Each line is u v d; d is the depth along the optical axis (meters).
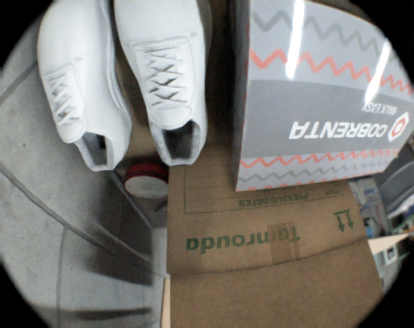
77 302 0.218
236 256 0.271
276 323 0.187
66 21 0.127
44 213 0.204
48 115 0.222
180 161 0.293
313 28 0.110
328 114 0.182
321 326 0.166
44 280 0.165
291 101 0.171
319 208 0.305
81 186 0.314
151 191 0.452
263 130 0.202
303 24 0.108
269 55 0.134
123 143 0.299
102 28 0.171
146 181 0.416
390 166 1.293
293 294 0.215
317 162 0.252
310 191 0.326
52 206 0.225
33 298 0.130
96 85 0.209
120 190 0.496
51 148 0.233
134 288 0.471
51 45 0.139
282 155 0.236
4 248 0.114
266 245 0.277
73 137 0.206
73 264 0.245
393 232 1.735
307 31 0.113
